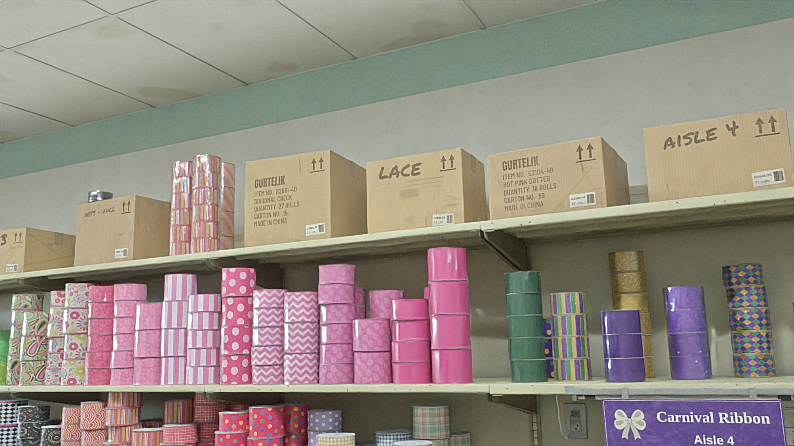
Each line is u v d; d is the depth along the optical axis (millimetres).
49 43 2918
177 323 2637
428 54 2985
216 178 2751
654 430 1792
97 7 2624
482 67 2861
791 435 2073
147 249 2919
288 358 2373
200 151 3493
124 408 2729
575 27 2707
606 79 2622
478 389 2048
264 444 2401
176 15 2710
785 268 2145
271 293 2464
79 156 3896
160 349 2655
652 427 1795
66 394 3202
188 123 3558
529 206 2134
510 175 2179
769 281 2160
